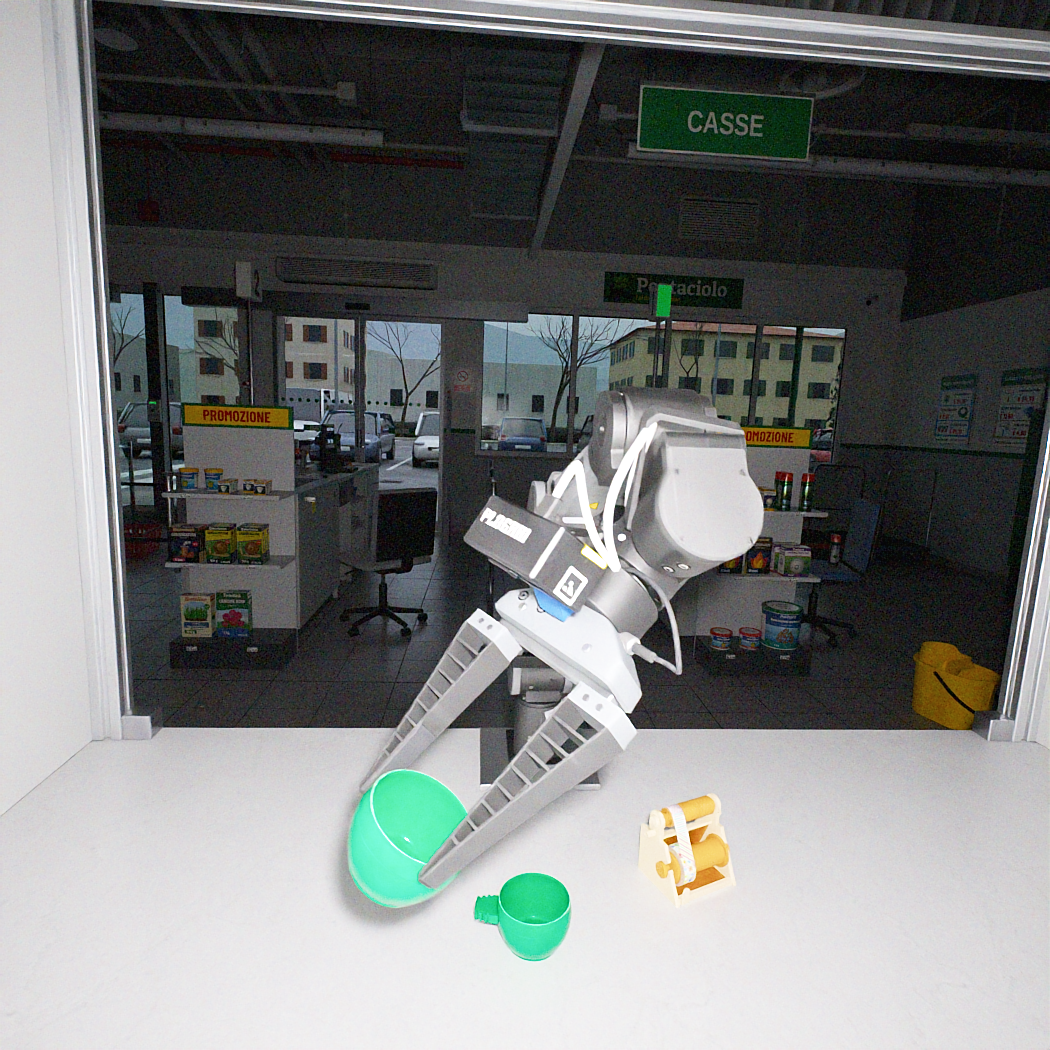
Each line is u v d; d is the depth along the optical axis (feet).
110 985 1.731
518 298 23.468
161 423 23.080
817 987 1.812
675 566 1.185
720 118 10.753
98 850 2.254
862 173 16.084
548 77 11.329
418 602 15.036
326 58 17.452
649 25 2.668
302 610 11.991
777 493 11.206
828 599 16.764
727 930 2.005
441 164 22.216
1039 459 3.218
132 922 1.945
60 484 2.711
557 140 13.709
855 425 25.000
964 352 21.096
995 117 20.075
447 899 2.088
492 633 1.360
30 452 2.524
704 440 1.151
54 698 2.709
